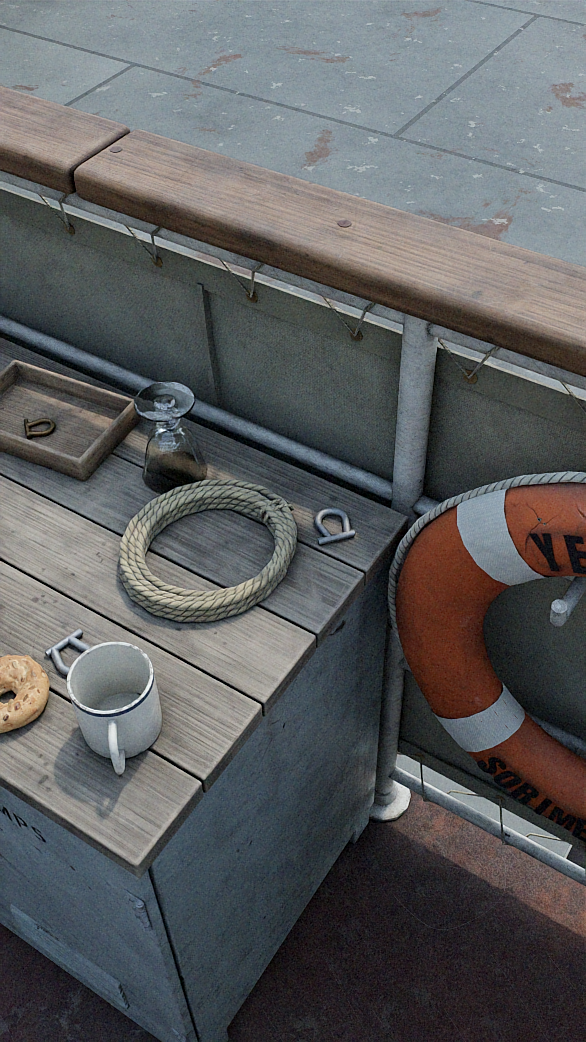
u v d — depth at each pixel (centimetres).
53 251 141.0
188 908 116.7
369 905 171.4
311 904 171.7
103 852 98.4
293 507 123.1
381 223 105.1
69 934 138.1
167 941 116.3
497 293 96.5
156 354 144.0
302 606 115.2
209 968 132.8
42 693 105.8
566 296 95.9
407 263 100.2
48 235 139.2
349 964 165.0
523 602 133.2
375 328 115.9
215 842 115.7
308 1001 161.4
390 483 129.1
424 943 167.0
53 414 137.0
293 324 123.9
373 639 137.1
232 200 108.8
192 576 118.5
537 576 107.2
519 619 136.1
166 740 104.1
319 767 139.4
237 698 107.3
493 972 163.7
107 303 142.3
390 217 105.8
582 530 98.6
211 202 108.7
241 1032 158.6
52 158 116.0
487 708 129.0
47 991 163.3
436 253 101.2
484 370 110.9
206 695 107.6
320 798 146.0
